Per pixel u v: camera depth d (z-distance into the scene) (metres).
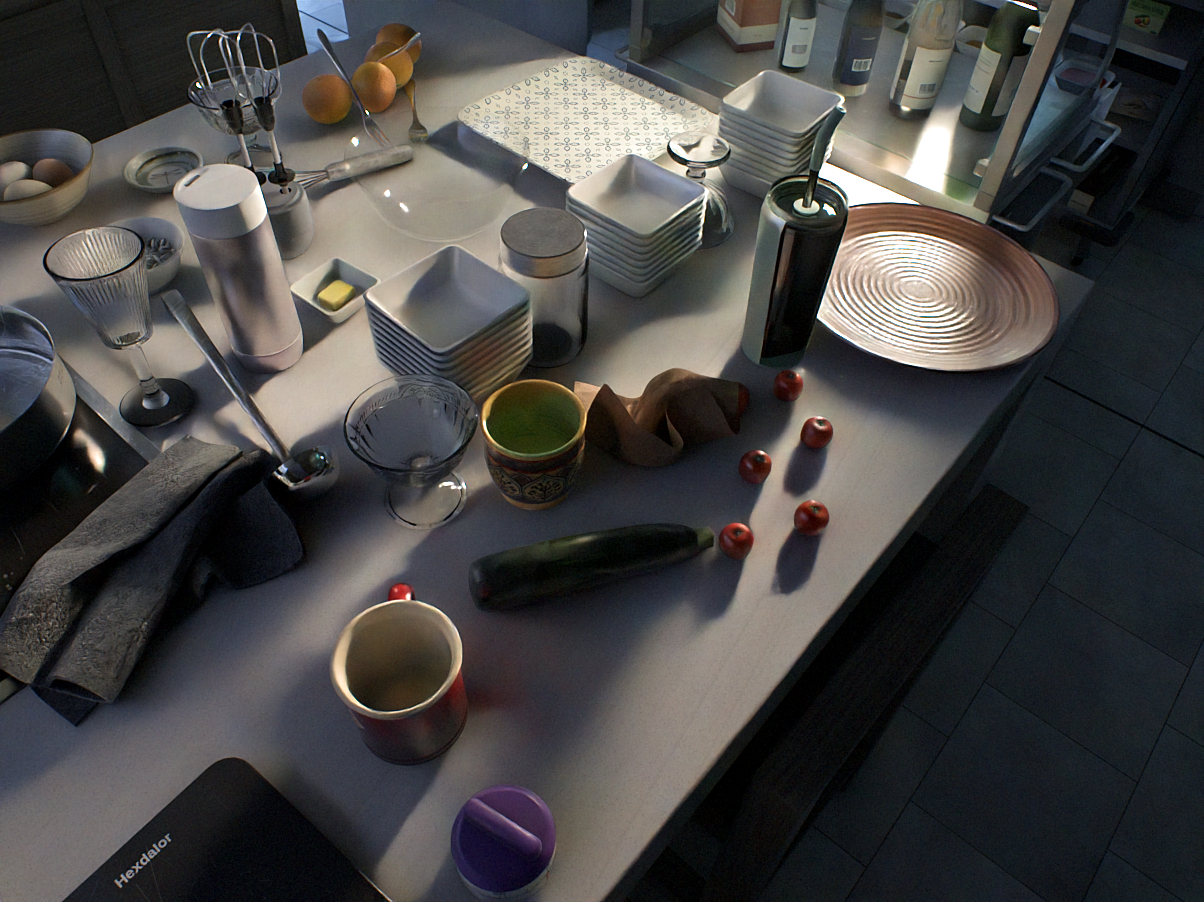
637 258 0.924
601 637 0.715
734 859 0.936
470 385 0.816
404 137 1.202
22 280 0.988
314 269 0.967
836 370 0.925
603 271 0.975
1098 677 1.712
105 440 0.833
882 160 1.298
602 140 1.194
